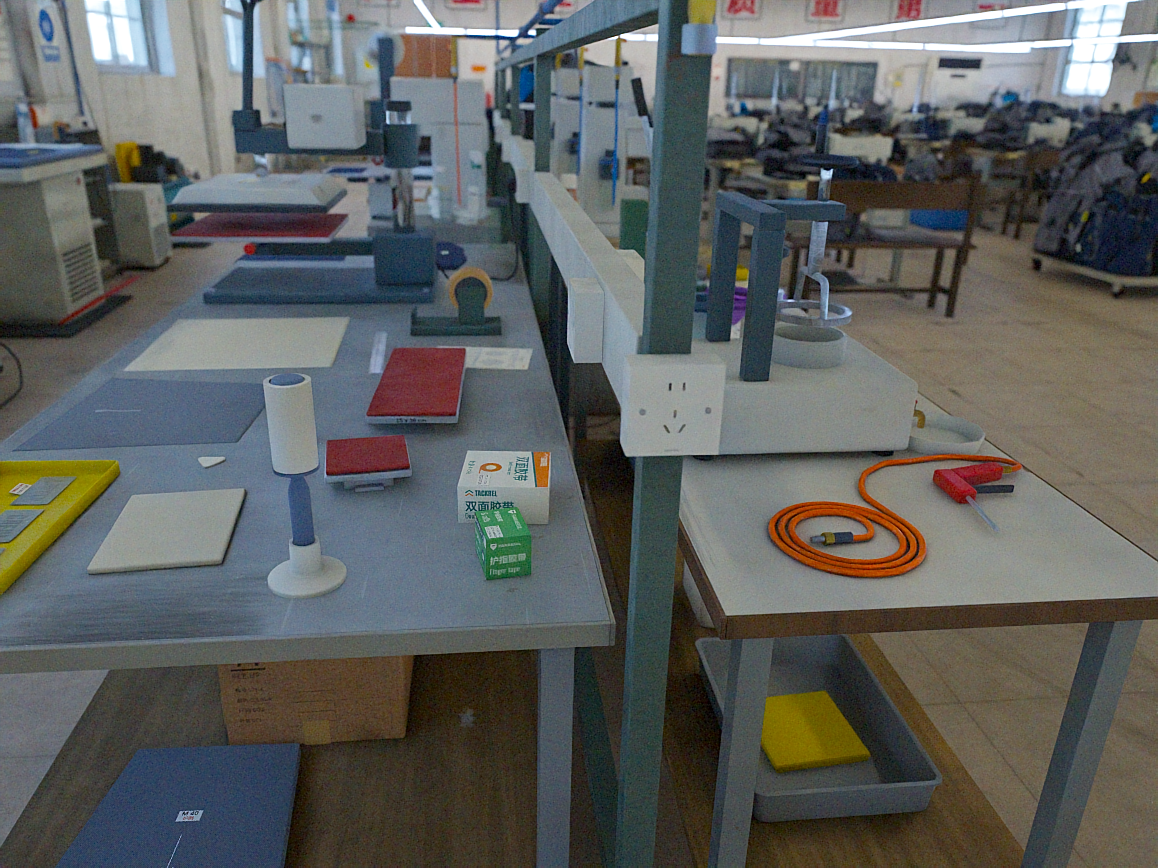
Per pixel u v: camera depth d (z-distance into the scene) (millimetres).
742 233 8322
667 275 774
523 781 1428
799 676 1728
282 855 1255
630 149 2948
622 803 1007
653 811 1006
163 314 5033
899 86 20957
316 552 1013
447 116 3726
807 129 5508
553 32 1683
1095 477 3213
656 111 745
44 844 1289
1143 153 5871
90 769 1429
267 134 2220
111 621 943
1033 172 8151
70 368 4087
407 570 1055
